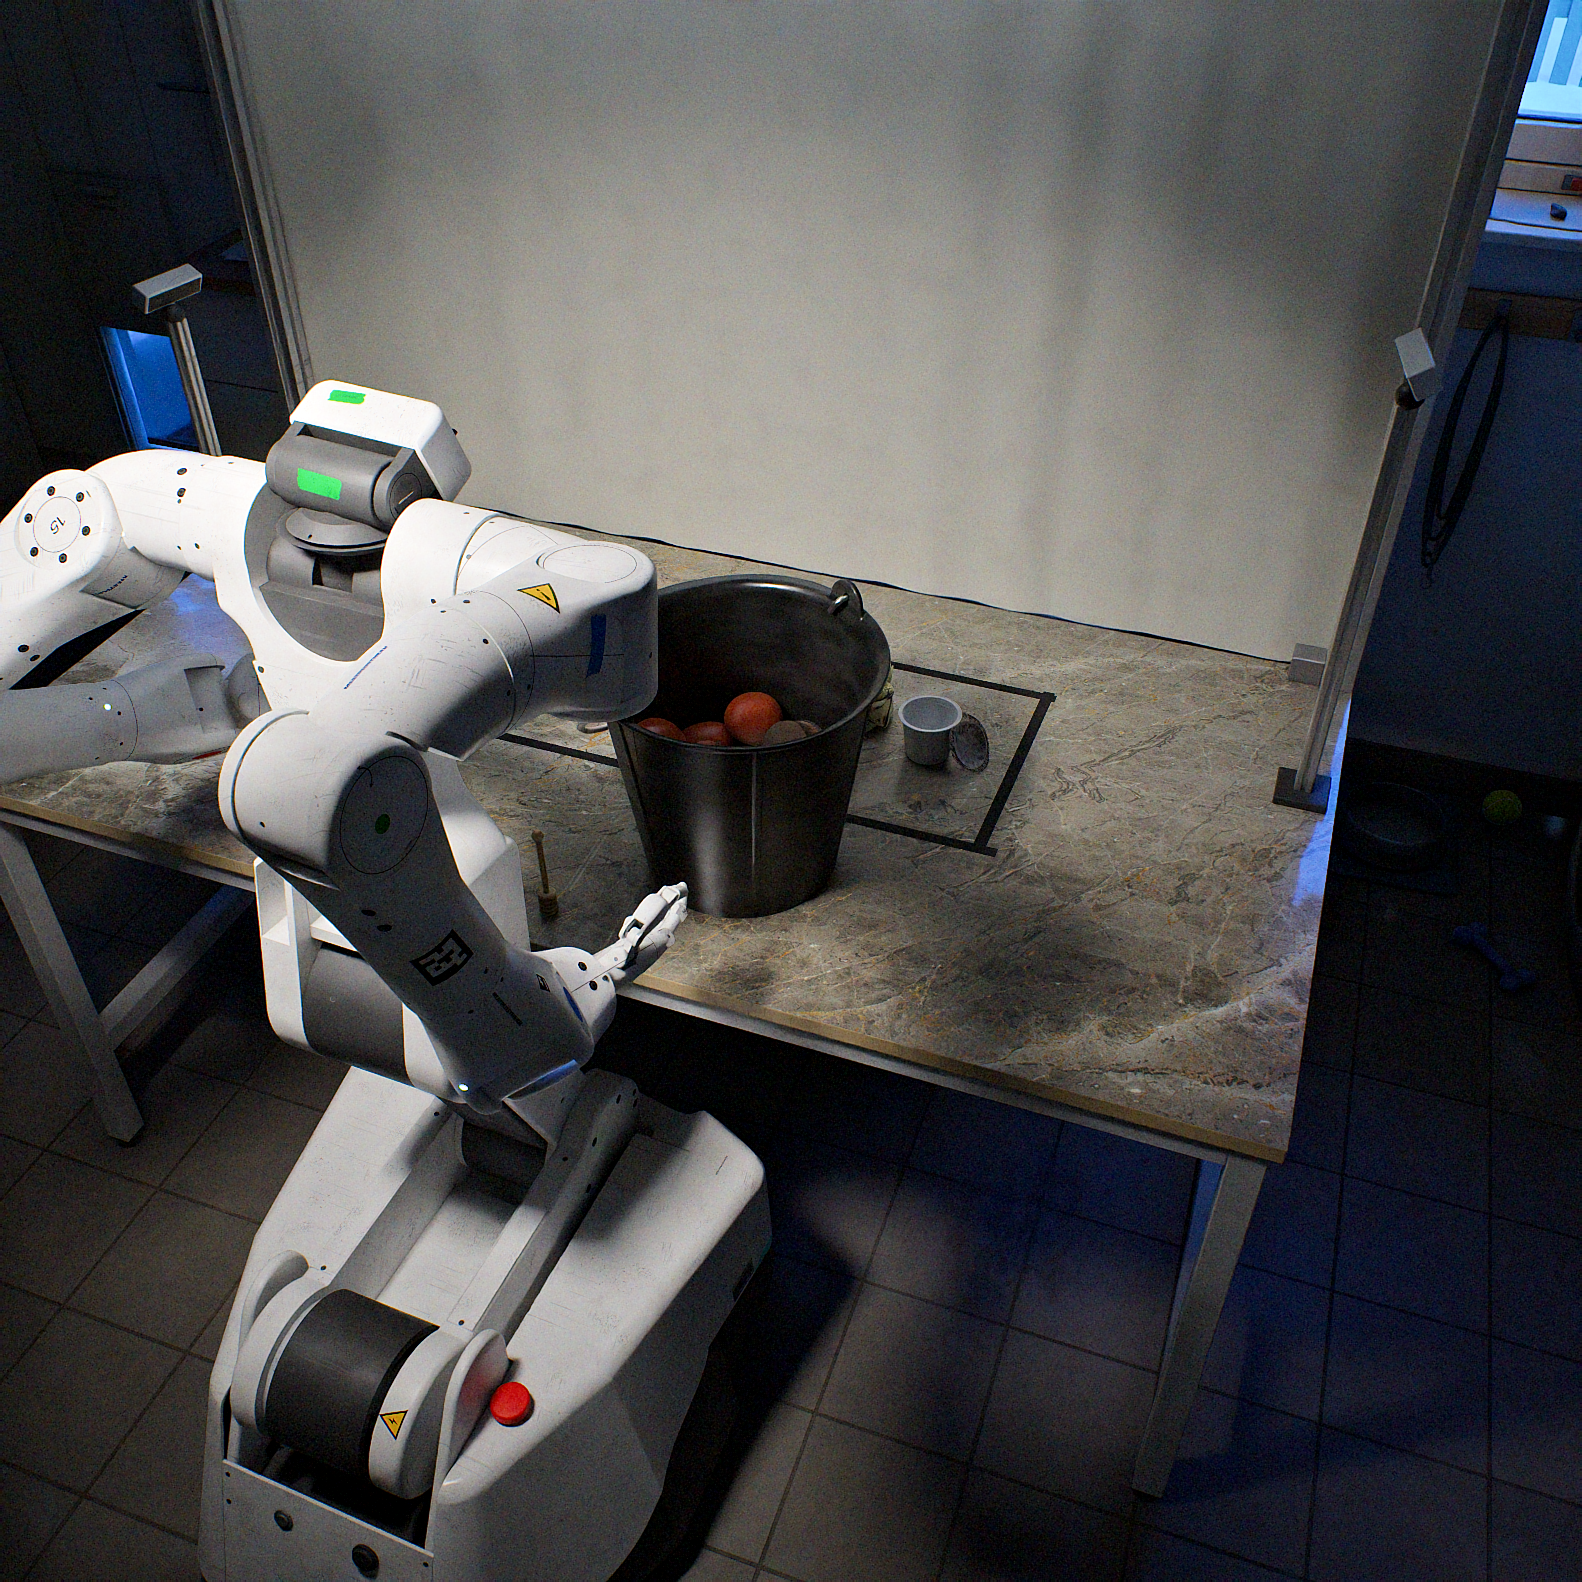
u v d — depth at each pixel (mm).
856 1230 2122
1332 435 1768
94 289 3388
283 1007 1378
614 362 2056
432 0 1843
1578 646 2607
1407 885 2650
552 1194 1642
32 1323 2016
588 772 1794
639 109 1834
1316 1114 2276
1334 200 1620
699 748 1398
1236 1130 1384
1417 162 1570
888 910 1610
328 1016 1362
